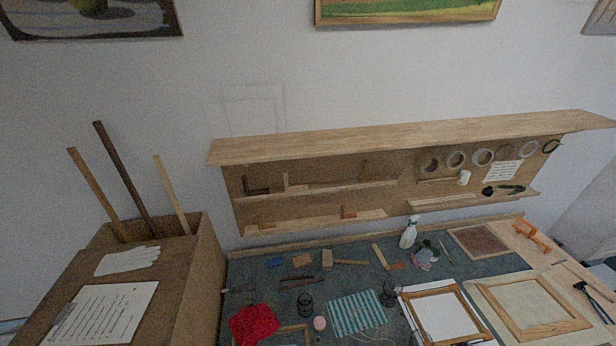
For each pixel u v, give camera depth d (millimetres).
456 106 1130
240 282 1340
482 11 873
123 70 831
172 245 1031
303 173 1198
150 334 752
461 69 1025
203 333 1021
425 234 1597
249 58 871
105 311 808
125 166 1044
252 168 1133
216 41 824
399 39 914
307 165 1173
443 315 1177
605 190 1590
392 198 1412
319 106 1022
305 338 1104
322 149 939
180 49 821
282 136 1038
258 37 837
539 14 942
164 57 828
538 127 1071
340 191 1214
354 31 873
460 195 1439
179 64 847
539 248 1492
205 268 1127
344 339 1104
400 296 1255
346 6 797
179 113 947
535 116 1173
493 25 939
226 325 1161
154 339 740
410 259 1443
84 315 798
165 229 1248
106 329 762
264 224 1328
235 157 900
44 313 809
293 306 1229
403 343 1088
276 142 993
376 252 1476
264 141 1002
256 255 1490
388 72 983
